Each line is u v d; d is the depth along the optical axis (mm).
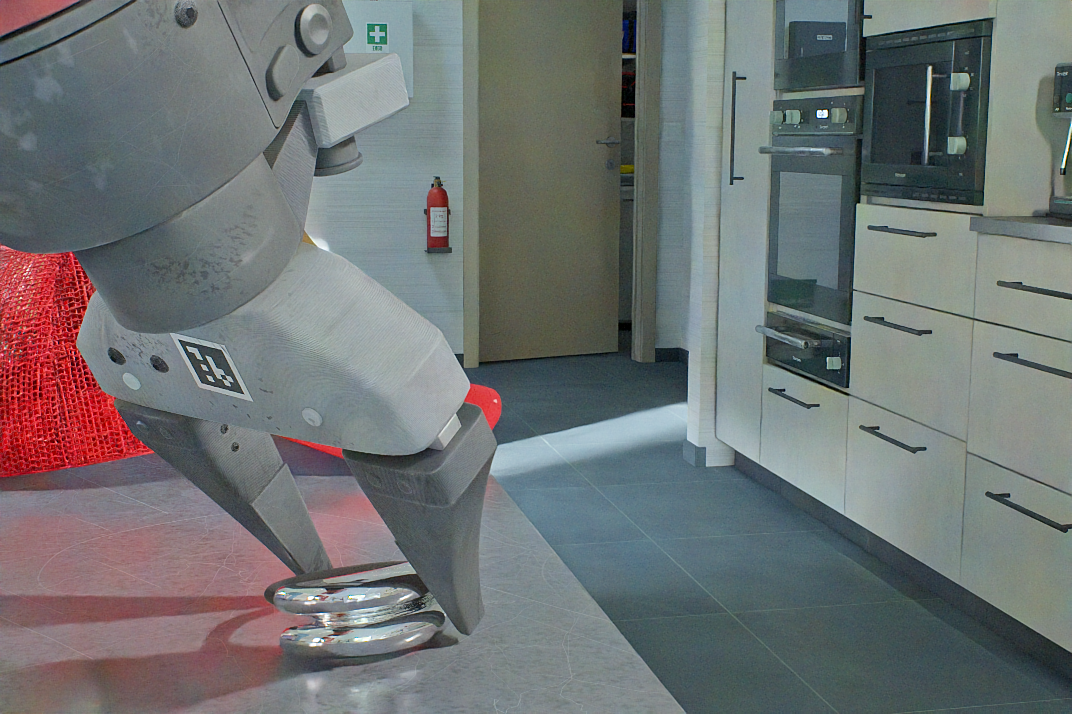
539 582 490
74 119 299
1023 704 2742
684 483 4483
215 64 313
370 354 347
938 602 3343
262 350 350
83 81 295
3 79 291
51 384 602
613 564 3629
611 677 404
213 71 313
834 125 3712
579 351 7094
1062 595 2755
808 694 2786
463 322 6678
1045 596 2812
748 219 4334
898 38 3351
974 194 3035
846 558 3690
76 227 315
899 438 3403
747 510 4162
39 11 285
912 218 3308
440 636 436
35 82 292
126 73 298
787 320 4057
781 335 3950
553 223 6926
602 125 6982
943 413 3191
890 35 3391
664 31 6685
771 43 4117
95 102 298
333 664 413
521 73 6735
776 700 2755
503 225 6799
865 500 3594
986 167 3022
